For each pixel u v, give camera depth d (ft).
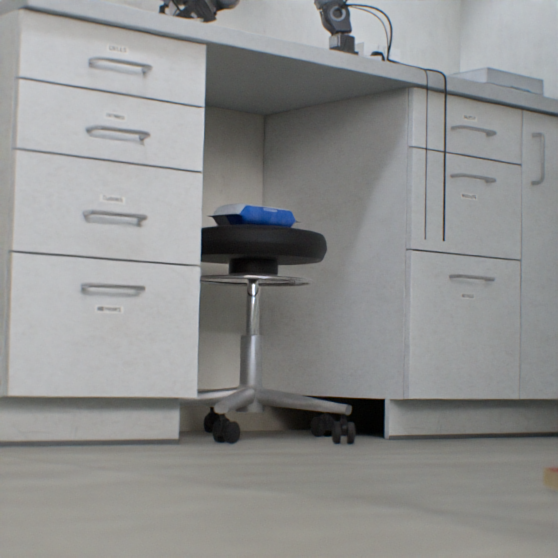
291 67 10.530
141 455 8.427
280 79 10.975
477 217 11.508
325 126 11.896
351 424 10.294
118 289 9.275
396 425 11.129
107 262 9.229
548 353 12.011
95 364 9.139
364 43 13.235
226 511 5.206
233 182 12.317
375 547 4.220
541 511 5.434
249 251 10.367
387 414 11.100
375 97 11.431
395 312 11.101
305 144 12.086
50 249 8.959
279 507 5.406
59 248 9.002
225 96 11.707
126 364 9.292
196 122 9.734
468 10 14.175
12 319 8.766
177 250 9.590
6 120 8.948
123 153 9.341
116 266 9.272
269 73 10.761
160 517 4.937
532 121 11.998
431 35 13.972
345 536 4.490
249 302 10.844
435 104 11.248
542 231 12.022
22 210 8.841
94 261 9.166
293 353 12.042
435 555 4.057
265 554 4.005
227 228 10.409
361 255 11.449
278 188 12.337
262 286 11.341
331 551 4.105
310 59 10.313
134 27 9.378
